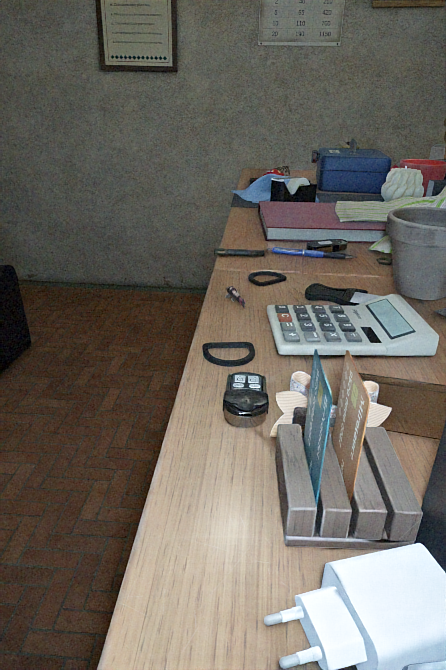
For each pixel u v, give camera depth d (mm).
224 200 2908
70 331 2569
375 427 321
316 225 841
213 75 2617
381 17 2446
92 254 3127
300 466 286
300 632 228
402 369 451
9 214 3050
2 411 1916
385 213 919
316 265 725
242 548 269
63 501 1504
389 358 470
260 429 365
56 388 2074
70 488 1553
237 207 1088
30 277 3233
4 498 1511
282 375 436
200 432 360
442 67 2522
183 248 3062
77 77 2673
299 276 679
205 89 2650
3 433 1795
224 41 2543
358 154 1291
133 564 259
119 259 3129
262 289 630
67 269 3186
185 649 220
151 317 2754
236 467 327
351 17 2455
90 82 2679
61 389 2067
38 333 2539
